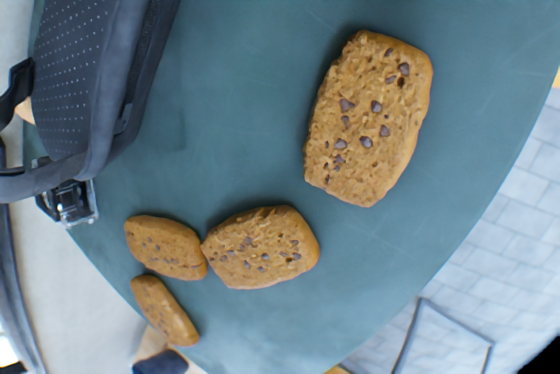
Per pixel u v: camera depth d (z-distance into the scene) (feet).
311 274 0.468
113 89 0.559
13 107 0.631
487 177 0.329
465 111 0.360
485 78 0.347
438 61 0.388
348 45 0.428
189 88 0.648
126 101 0.630
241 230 0.512
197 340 0.603
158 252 0.637
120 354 2.923
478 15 0.358
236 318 0.555
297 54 0.514
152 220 0.674
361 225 0.429
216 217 0.599
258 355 0.511
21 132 1.239
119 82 0.559
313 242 0.455
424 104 0.363
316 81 0.493
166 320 0.629
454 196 0.353
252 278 0.491
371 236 0.417
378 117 0.391
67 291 1.746
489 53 0.346
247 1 0.573
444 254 0.344
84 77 0.589
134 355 3.335
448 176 0.363
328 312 0.437
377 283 0.397
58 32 0.657
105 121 0.573
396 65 0.385
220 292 0.585
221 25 0.605
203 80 0.627
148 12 0.577
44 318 1.616
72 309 1.846
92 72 0.575
